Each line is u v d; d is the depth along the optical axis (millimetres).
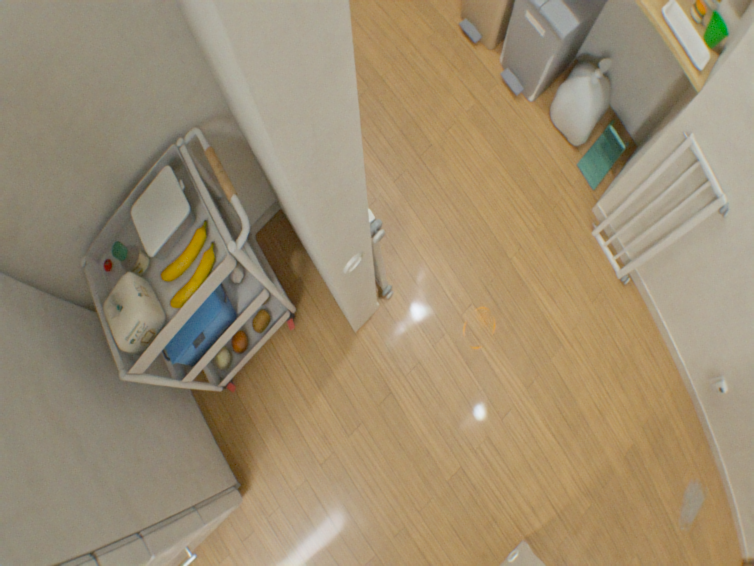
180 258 986
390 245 1749
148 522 890
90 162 840
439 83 1863
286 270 1745
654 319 1663
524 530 1555
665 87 1433
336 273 951
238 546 1574
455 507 1582
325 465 1622
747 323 1066
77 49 617
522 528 1557
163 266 1026
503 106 1839
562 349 1664
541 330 1679
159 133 984
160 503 993
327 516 1590
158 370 1440
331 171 591
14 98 536
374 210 1774
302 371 1680
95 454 823
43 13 489
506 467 1599
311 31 357
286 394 1668
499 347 1674
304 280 1736
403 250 1745
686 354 1531
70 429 769
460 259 1733
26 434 600
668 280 1464
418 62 1883
